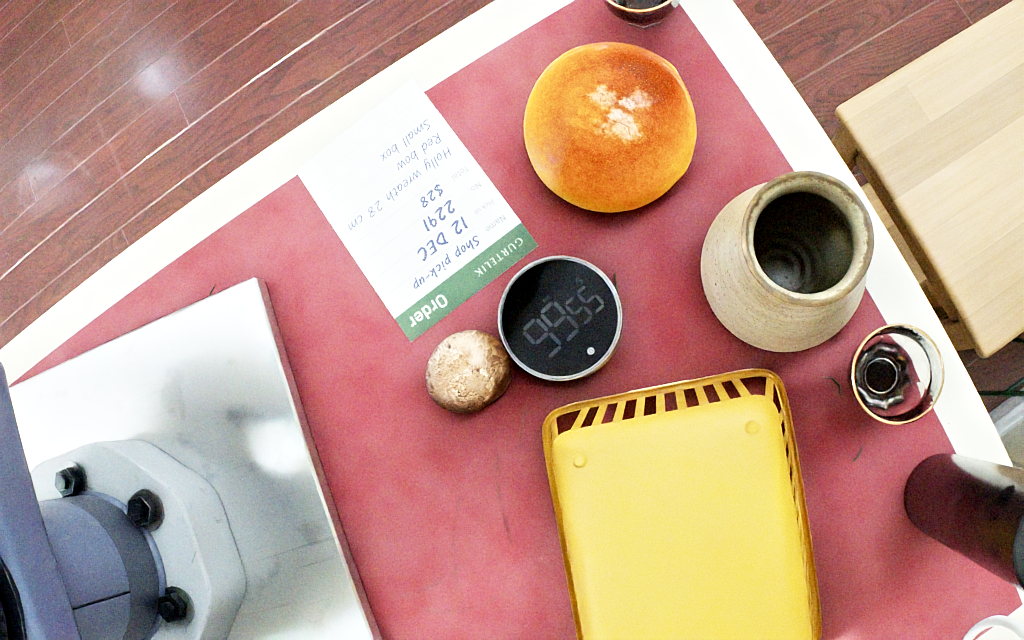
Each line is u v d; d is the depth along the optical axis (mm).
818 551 466
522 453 507
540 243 516
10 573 348
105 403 549
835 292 366
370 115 545
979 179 722
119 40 1469
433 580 510
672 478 408
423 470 518
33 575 359
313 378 537
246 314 533
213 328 537
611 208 485
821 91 1207
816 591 457
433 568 511
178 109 1423
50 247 1457
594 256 509
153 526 482
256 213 556
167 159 1418
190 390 536
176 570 479
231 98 1402
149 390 543
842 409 471
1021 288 705
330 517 511
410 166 536
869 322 472
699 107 504
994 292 711
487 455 511
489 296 519
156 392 541
